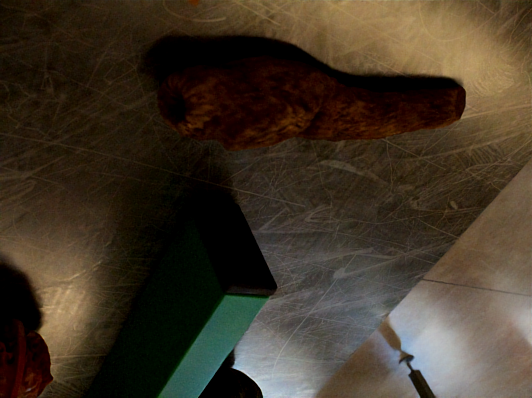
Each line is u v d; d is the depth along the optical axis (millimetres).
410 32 229
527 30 251
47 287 252
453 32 237
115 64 193
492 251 2032
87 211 231
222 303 221
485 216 1857
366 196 289
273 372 378
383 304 369
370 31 221
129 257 257
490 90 269
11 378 235
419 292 2041
